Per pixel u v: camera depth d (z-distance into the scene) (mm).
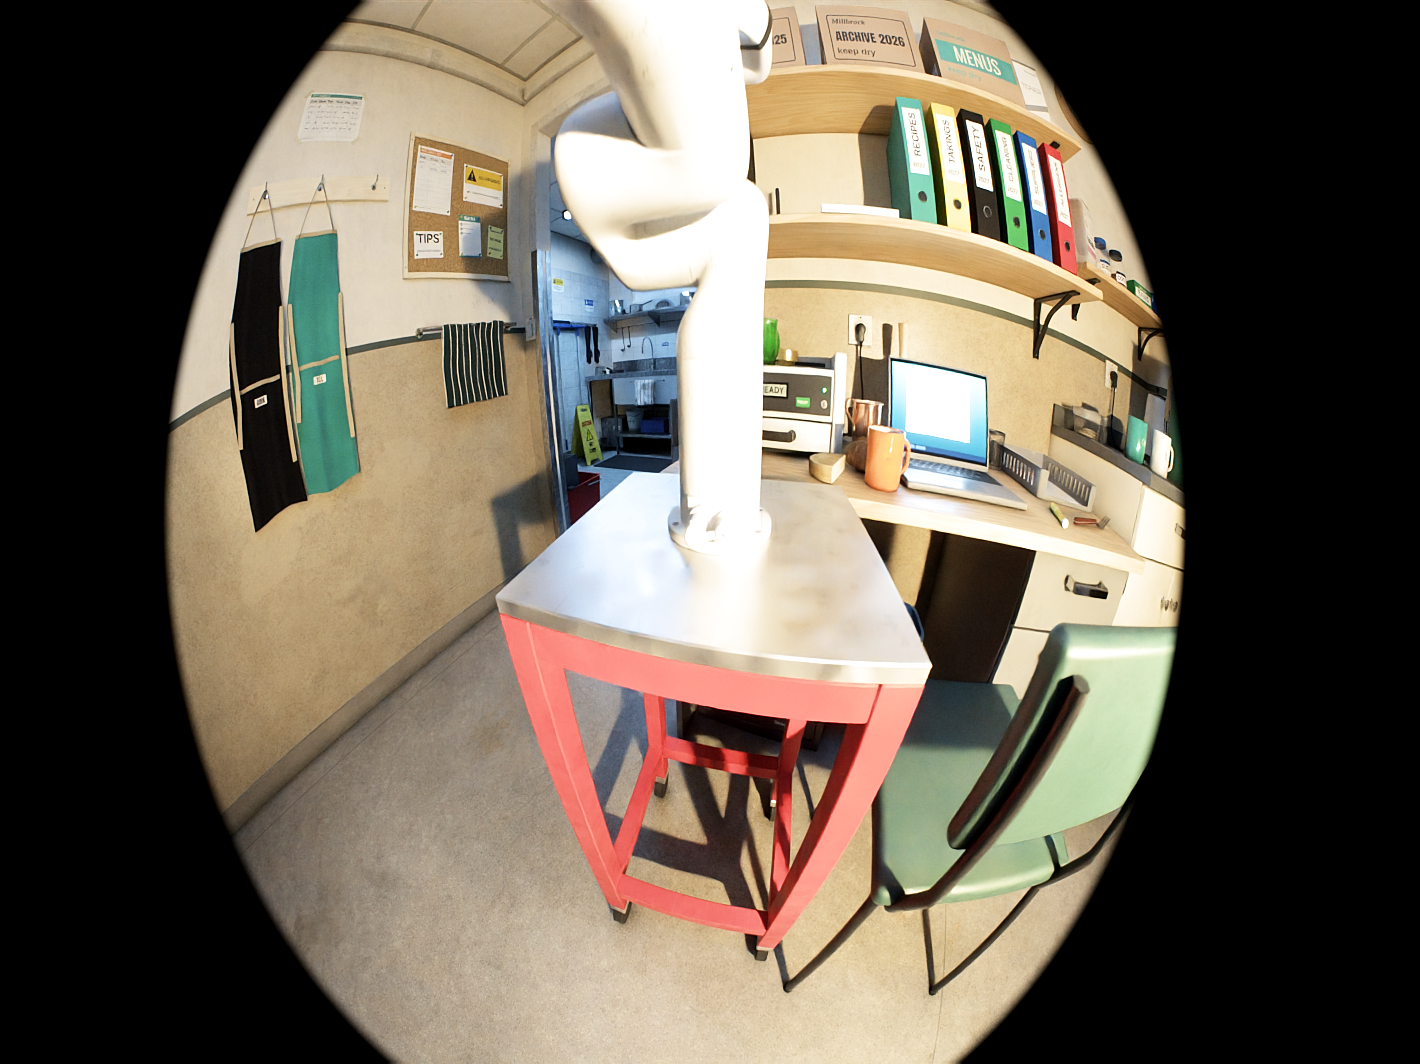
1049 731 100
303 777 542
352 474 828
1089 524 358
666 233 264
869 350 928
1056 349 549
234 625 375
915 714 436
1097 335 407
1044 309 540
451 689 1116
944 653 809
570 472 2115
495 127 1066
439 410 1207
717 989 405
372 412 914
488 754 902
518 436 1662
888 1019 240
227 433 340
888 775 364
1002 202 386
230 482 371
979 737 353
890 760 208
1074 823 89
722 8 78
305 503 682
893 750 205
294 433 613
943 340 791
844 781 230
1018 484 597
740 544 326
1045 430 649
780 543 343
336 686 787
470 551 1445
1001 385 716
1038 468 500
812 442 746
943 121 389
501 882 574
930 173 469
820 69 485
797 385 724
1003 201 380
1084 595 312
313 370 622
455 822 679
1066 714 88
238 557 411
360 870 428
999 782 132
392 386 979
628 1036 317
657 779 804
